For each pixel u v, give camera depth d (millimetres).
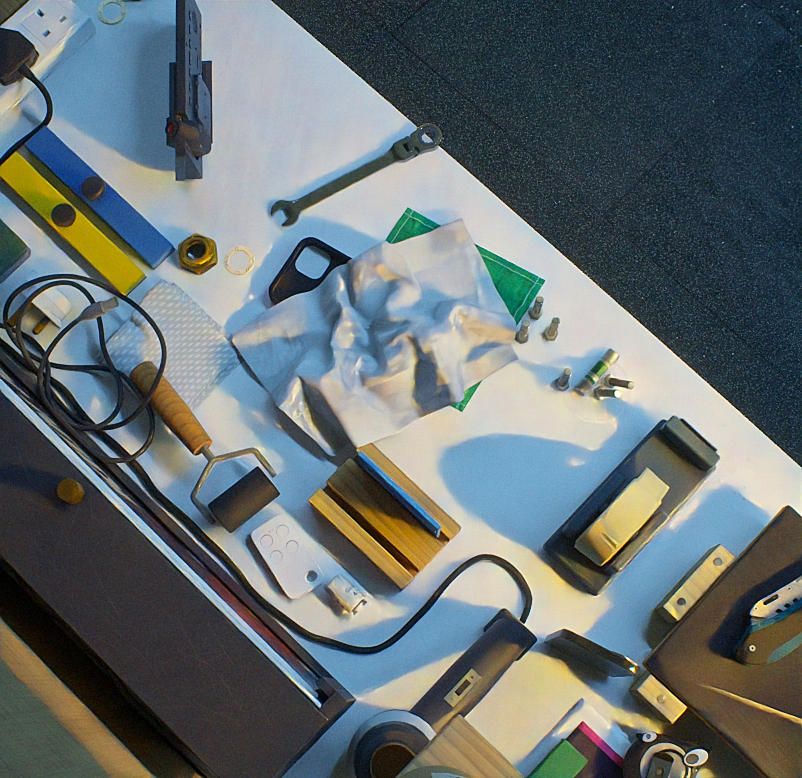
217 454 1284
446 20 2365
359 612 1249
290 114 1360
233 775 1019
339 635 1245
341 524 1238
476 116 2324
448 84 2339
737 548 1258
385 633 1245
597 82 2336
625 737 1222
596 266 2261
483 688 1162
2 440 1078
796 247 2265
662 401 1290
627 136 2313
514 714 1227
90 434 1289
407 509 1243
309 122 1357
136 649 1040
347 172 1339
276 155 1350
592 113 2323
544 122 2320
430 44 2355
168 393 1255
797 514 1215
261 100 1363
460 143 2313
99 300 1319
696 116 2320
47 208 1326
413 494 1243
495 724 1226
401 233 1329
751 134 2311
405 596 1252
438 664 1238
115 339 1291
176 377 1285
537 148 2309
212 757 1022
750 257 2262
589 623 1245
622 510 1159
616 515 1158
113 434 1289
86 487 1069
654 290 2251
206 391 1295
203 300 1317
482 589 1253
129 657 1039
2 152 1355
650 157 2304
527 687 1233
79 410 1288
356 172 1338
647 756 1192
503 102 2329
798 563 1205
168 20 1385
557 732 1223
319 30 2363
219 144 1353
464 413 1290
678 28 2357
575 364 1299
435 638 1243
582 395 1286
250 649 1039
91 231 1320
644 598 1249
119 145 1355
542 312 1306
